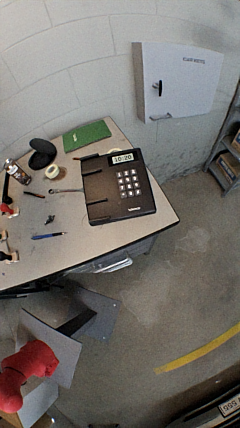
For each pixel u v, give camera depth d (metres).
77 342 0.422
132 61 0.365
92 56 0.304
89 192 0.393
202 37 0.225
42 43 0.177
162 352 0.908
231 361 0.714
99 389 0.770
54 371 0.361
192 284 1.106
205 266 1.144
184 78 0.413
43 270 0.373
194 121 0.797
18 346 0.407
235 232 1.205
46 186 0.480
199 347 0.870
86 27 0.173
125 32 0.225
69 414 0.541
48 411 0.520
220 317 0.947
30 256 0.393
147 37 0.255
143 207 0.382
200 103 0.566
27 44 0.151
